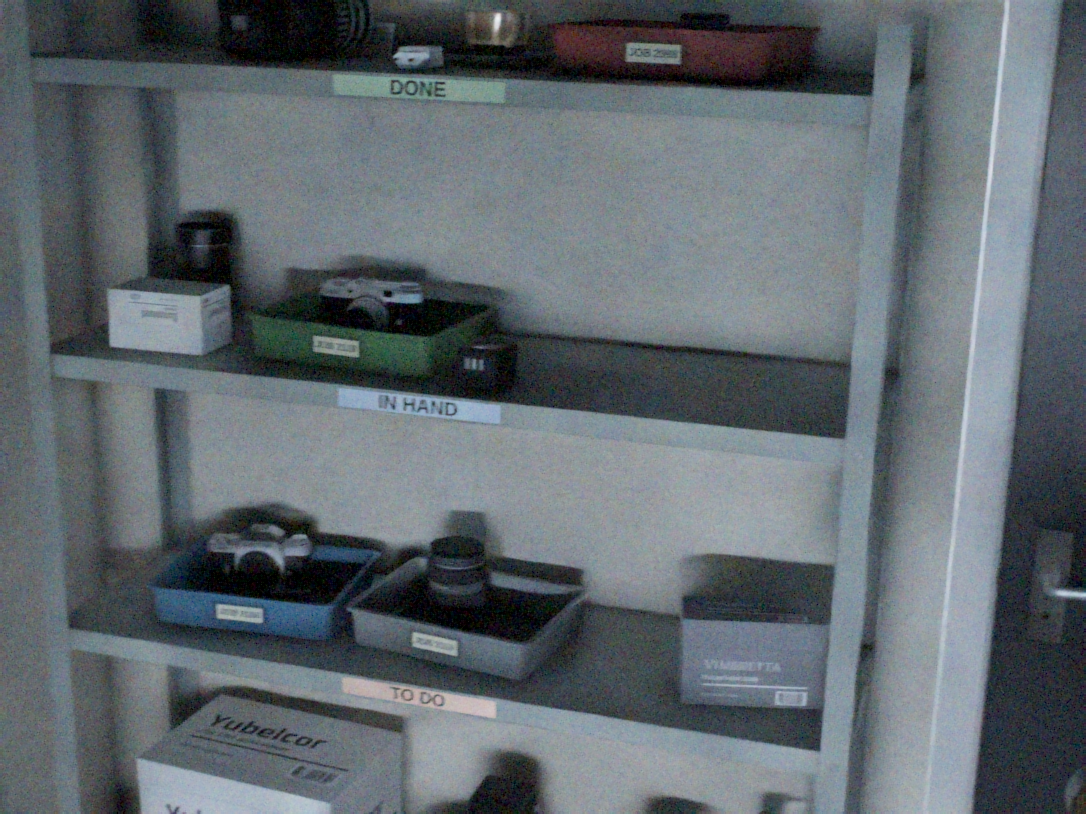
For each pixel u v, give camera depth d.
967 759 2.057
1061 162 1.843
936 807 2.085
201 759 2.138
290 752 2.162
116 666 2.434
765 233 1.954
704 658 1.854
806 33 1.751
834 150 1.902
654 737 1.824
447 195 2.067
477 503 2.172
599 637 2.048
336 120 2.087
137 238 2.225
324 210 2.126
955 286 1.901
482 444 2.146
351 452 2.211
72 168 2.201
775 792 2.150
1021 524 1.968
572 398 1.792
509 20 1.822
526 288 2.068
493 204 2.051
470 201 2.060
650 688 1.909
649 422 1.724
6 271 2.081
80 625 2.049
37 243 1.898
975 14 1.814
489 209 2.055
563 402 1.776
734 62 1.644
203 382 1.882
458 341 1.909
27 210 1.890
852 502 1.675
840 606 1.710
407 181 2.079
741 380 1.885
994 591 1.999
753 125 1.923
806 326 1.969
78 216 2.227
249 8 1.832
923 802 2.089
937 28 1.830
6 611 2.160
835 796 1.771
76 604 2.326
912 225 1.862
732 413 1.748
